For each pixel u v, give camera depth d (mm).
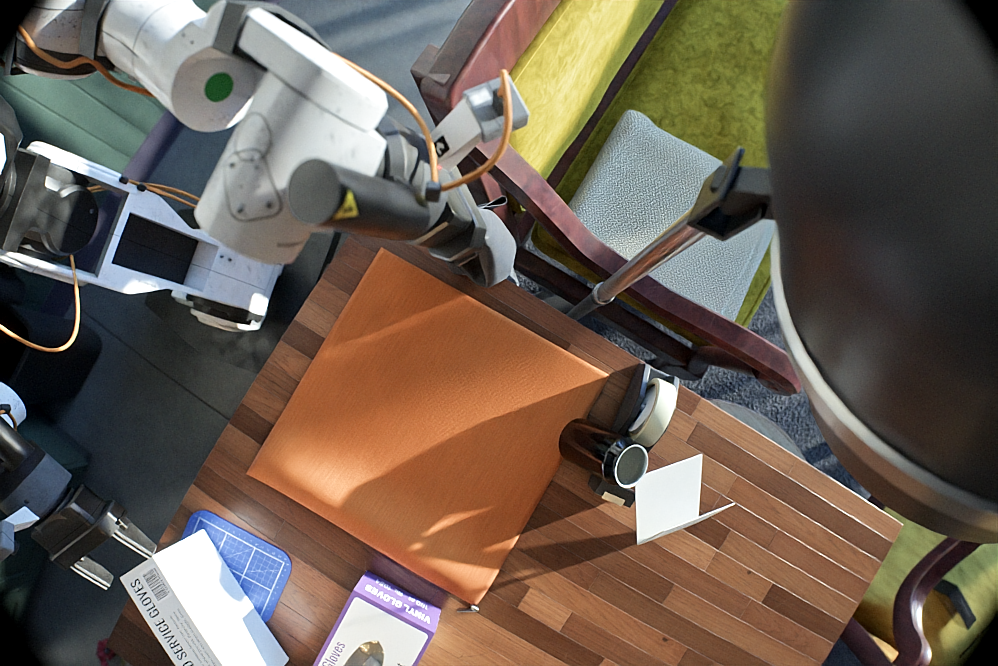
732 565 716
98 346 1474
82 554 531
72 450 1380
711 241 1064
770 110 174
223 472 725
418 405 733
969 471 173
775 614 709
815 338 221
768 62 1123
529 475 724
